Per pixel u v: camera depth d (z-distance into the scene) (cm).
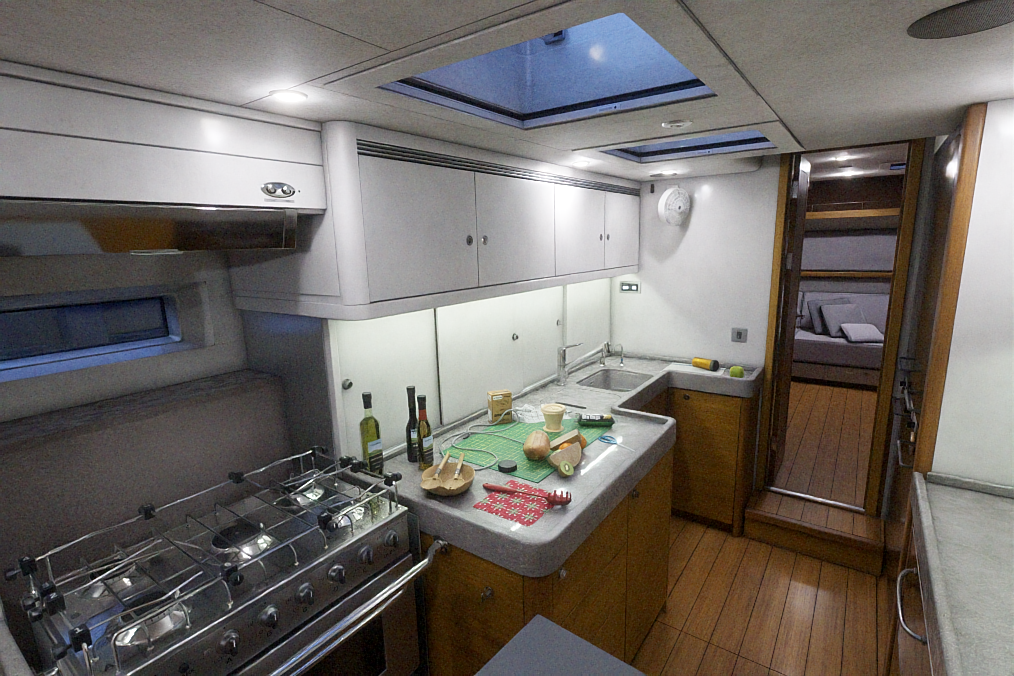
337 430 169.5
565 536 134.7
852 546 256.1
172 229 115.8
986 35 90.7
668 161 228.1
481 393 232.1
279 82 105.9
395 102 121.0
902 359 253.5
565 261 246.3
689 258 306.0
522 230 213.6
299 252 158.6
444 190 172.8
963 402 152.2
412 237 162.9
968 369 150.2
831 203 510.3
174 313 181.6
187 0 70.0
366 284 149.7
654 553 207.4
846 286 541.9
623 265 304.9
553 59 148.1
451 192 175.8
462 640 152.2
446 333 208.6
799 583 248.1
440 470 162.7
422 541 155.1
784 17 80.8
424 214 166.2
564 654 95.1
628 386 303.4
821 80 114.9
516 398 253.7
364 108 127.8
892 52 98.1
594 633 162.1
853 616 225.9
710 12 78.3
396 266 158.5
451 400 215.2
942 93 128.7
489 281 198.3
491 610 142.2
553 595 135.5
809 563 262.9
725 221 290.4
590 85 142.8
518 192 208.6
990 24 84.7
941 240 172.2
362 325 175.8
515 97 151.8
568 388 270.6
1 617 106.0
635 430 209.0
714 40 90.0
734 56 97.9
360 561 133.2
